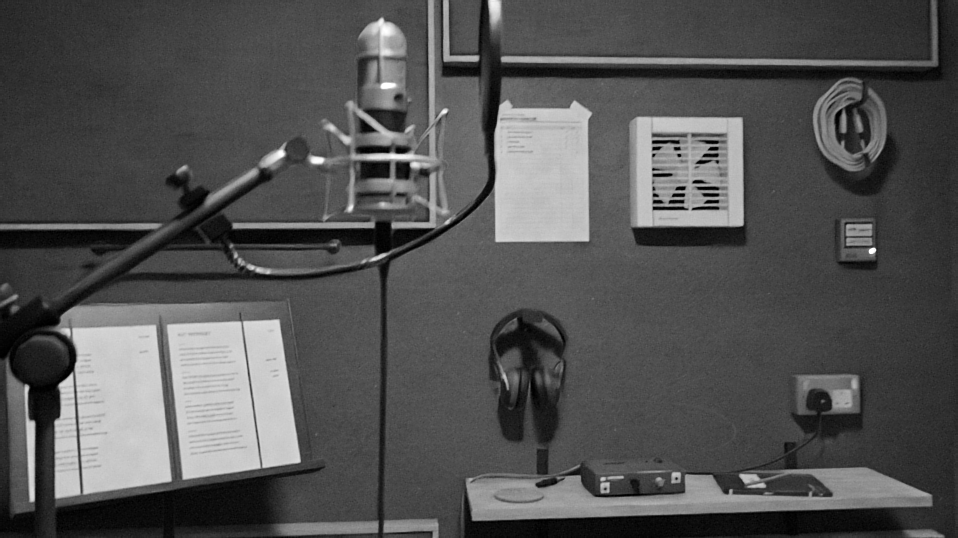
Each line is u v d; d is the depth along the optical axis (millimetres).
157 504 1759
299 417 1540
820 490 1631
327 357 1790
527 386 1726
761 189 1867
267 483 1777
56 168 1703
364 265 840
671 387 1846
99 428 1350
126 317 1444
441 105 1814
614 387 1837
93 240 1755
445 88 1815
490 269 1818
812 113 1877
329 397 1789
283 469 1429
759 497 1624
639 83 1848
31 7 1702
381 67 845
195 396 1452
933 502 1890
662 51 1803
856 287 1881
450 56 1765
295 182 1742
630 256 1842
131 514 1755
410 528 1748
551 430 1825
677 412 1847
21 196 1697
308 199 1743
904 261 1890
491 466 1814
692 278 1852
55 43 1705
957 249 1877
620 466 1683
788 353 1868
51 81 1704
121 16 1716
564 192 1832
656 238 1847
